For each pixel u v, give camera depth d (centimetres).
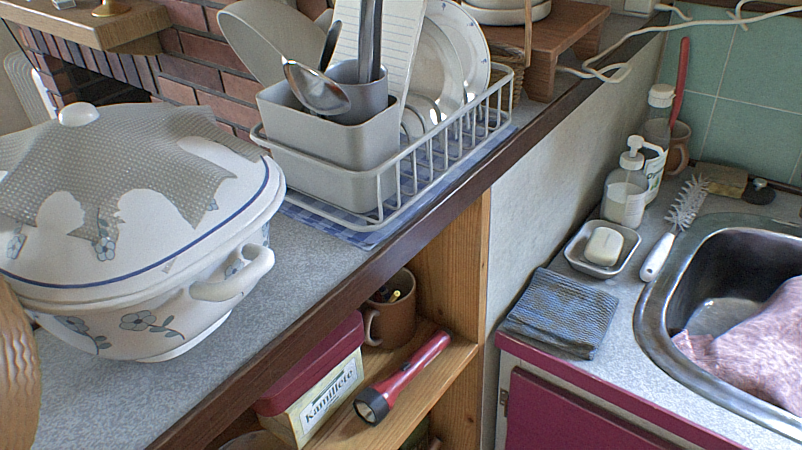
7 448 28.7
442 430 99.9
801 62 94.3
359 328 71.2
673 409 71.2
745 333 86.0
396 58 57.1
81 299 33.1
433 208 57.5
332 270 52.0
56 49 176.2
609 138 99.3
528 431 91.0
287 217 58.7
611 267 90.9
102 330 36.5
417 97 62.5
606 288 88.2
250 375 43.3
